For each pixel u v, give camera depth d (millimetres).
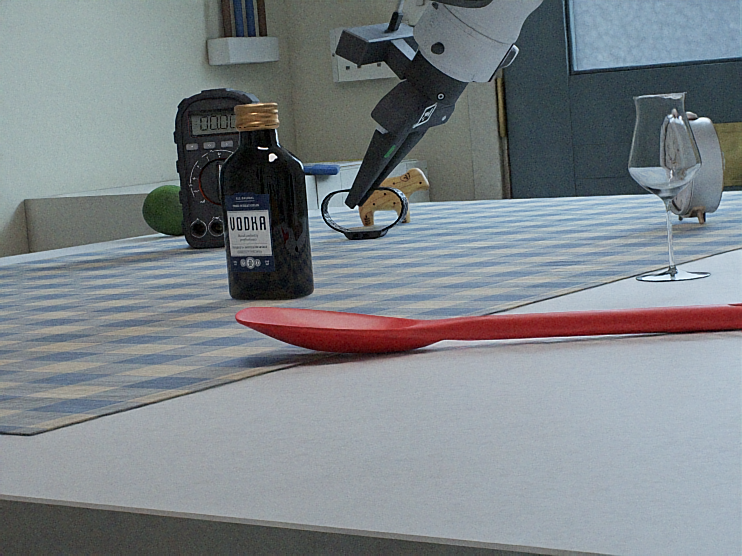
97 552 652
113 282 1522
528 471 648
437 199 2839
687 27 2590
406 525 581
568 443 693
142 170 2659
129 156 2635
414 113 1693
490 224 1846
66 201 2410
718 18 2562
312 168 2540
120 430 801
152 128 2678
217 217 1816
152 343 1090
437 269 1413
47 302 1394
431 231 1814
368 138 2897
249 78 2875
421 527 577
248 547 608
